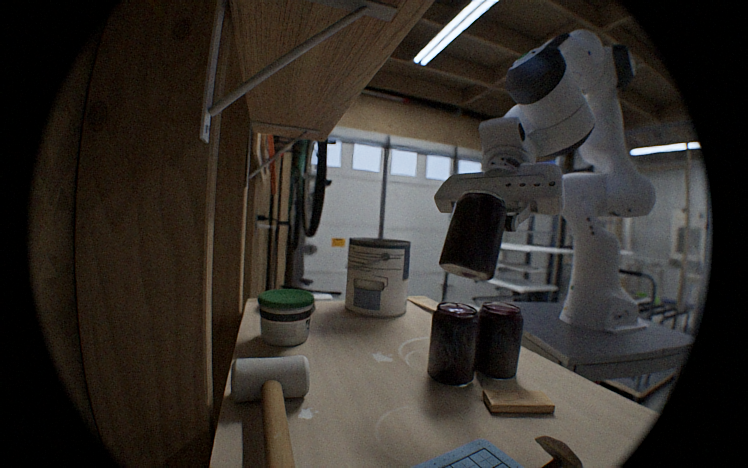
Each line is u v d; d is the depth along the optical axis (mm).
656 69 2089
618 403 374
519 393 393
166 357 300
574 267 727
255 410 344
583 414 356
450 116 3645
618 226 3630
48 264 221
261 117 667
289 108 602
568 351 536
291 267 3154
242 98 687
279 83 484
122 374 285
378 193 3362
